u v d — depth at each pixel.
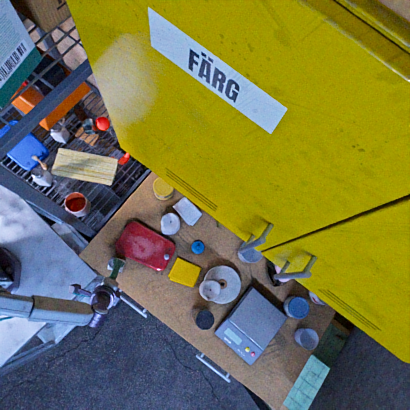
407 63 0.198
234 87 0.310
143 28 0.326
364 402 1.005
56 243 1.231
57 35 1.215
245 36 0.250
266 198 0.479
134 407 1.891
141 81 0.424
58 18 0.586
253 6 0.223
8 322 1.149
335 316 1.885
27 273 1.194
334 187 0.342
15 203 1.246
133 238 1.216
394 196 0.293
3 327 1.143
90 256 1.196
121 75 0.448
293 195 0.416
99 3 0.339
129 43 0.366
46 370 1.878
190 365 1.981
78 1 0.361
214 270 1.217
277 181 0.413
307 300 1.260
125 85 0.467
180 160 0.583
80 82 0.592
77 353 1.919
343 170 0.309
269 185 0.437
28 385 1.850
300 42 0.223
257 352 1.163
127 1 0.306
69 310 0.748
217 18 0.253
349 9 0.204
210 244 1.263
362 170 0.291
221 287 1.203
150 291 1.194
